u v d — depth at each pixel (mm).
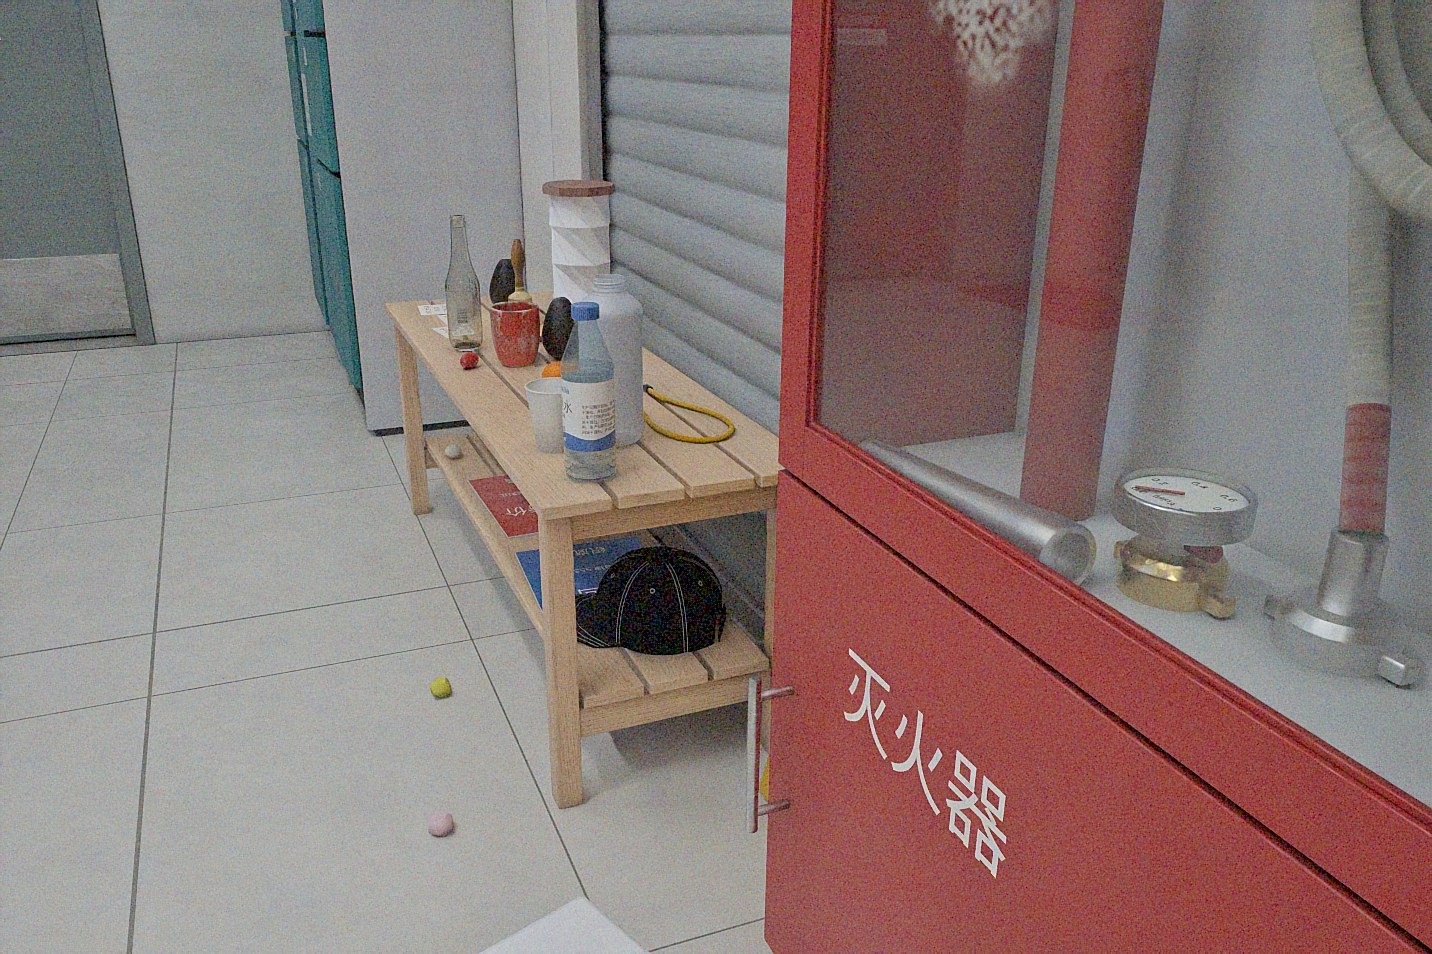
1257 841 572
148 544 2344
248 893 1395
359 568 2246
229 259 3846
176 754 1663
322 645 1962
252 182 3793
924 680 854
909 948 932
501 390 1801
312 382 3444
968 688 799
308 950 1309
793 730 1093
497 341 1909
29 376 3481
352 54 2656
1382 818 504
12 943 1316
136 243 3717
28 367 3574
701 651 1622
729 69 1775
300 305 3981
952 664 814
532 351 1923
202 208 3764
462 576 2217
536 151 2725
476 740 1701
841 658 977
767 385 1800
